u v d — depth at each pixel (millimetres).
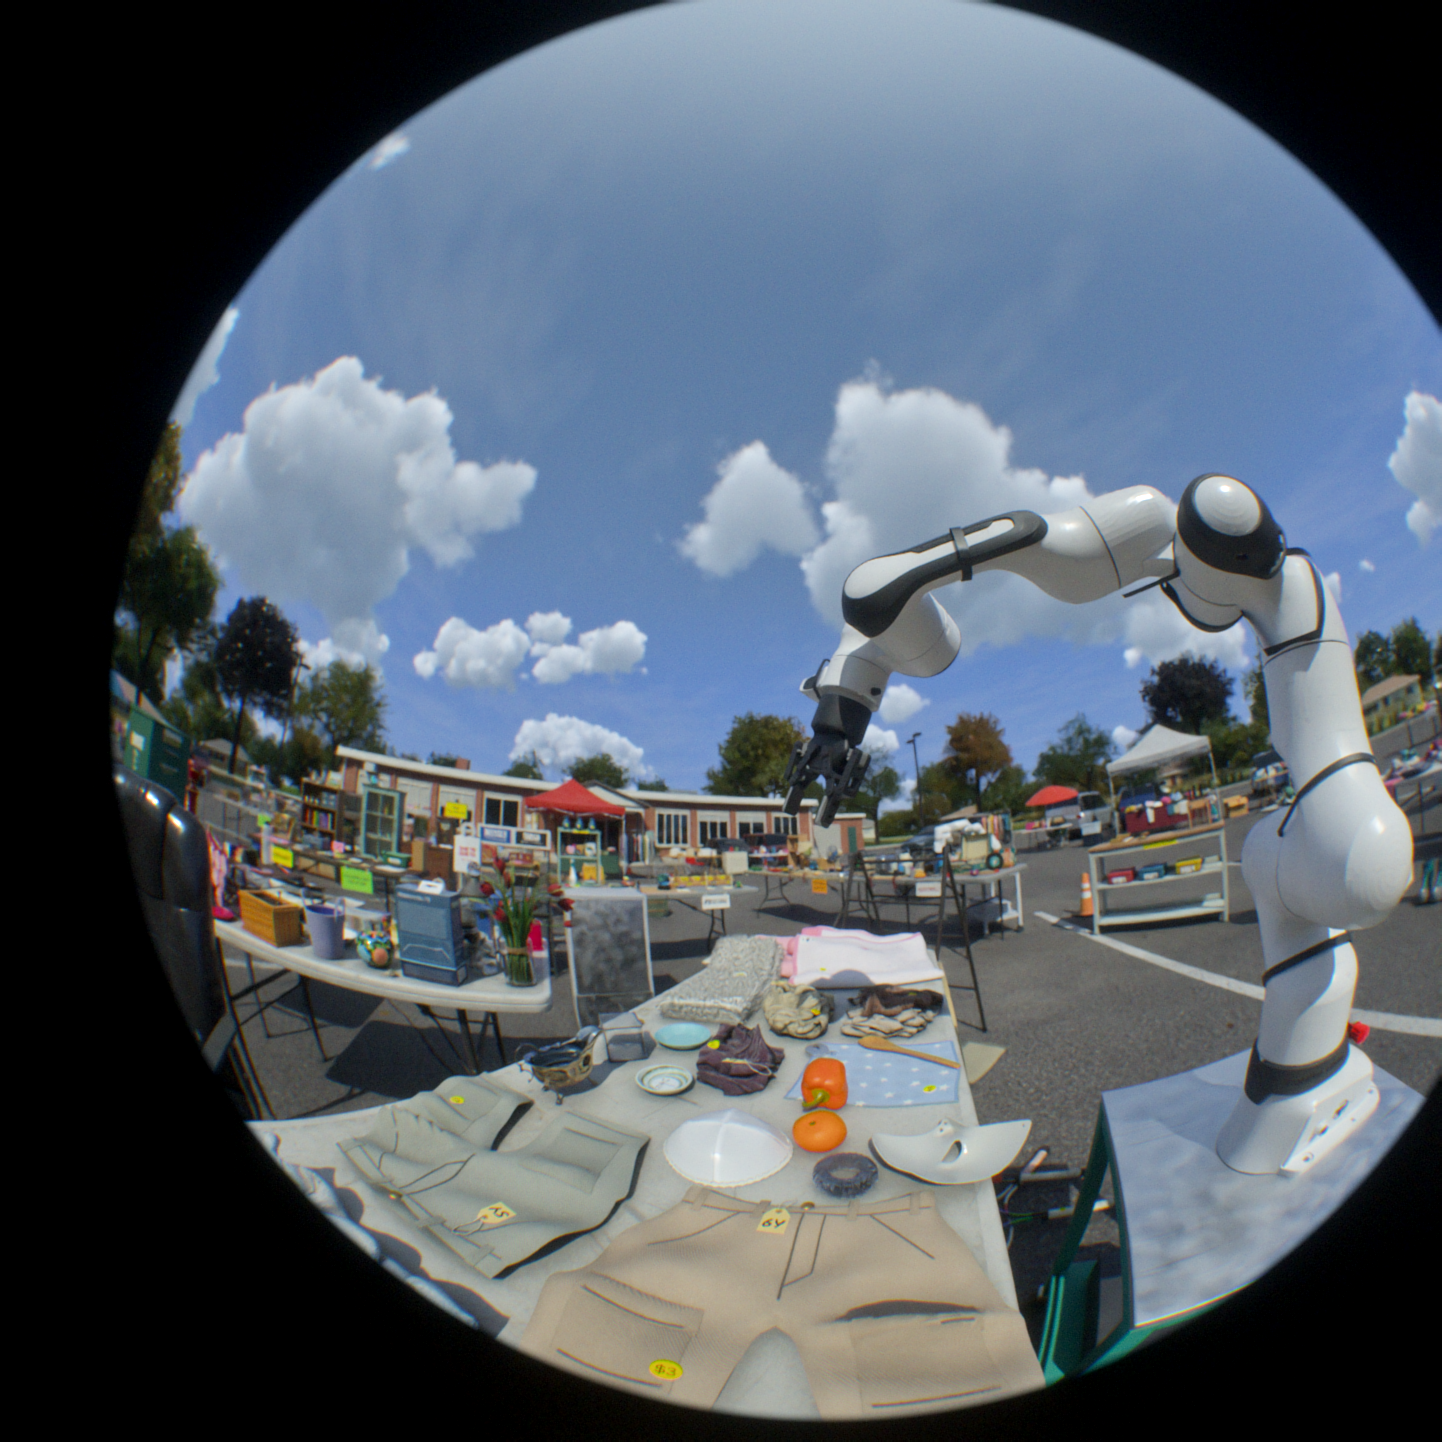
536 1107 298
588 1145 242
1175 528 320
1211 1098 188
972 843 3877
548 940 2452
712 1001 747
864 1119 386
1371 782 116
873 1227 166
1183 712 26033
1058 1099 906
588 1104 350
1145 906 2684
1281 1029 125
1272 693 241
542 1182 145
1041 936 3159
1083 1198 217
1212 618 326
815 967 1053
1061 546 373
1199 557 269
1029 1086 1055
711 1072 478
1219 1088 196
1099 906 3644
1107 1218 263
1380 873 79
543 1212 107
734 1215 178
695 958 3431
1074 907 3910
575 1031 1569
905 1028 662
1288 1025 120
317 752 32682
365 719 17941
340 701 14888
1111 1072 945
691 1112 389
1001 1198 488
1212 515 235
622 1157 238
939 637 496
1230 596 276
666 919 5336
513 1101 270
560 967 2601
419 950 571
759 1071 503
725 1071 493
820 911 6124
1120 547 349
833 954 1110
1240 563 232
